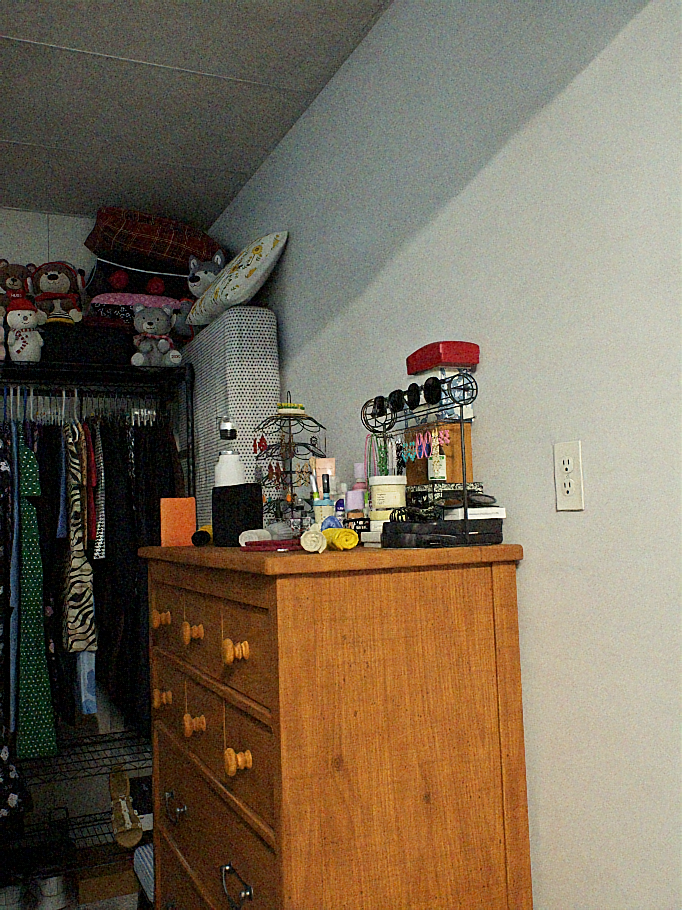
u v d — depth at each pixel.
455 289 1.800
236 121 2.639
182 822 2.036
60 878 2.773
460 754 1.508
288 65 2.327
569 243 1.463
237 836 1.630
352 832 1.418
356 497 1.954
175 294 3.238
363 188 2.209
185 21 2.111
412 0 1.968
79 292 3.377
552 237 1.505
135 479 2.906
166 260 3.229
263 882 1.490
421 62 1.930
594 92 1.406
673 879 1.259
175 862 2.103
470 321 1.747
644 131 1.304
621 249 1.349
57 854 2.761
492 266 1.675
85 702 2.775
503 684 1.547
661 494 1.273
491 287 1.678
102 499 2.855
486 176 1.693
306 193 2.573
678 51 1.243
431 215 1.891
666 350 1.264
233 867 1.655
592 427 1.411
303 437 2.605
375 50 2.143
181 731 2.045
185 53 2.253
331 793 1.409
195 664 1.921
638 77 1.316
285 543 1.615
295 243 2.660
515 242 1.605
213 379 2.809
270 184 2.871
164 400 3.205
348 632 1.442
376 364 2.144
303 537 1.438
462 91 1.773
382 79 2.108
